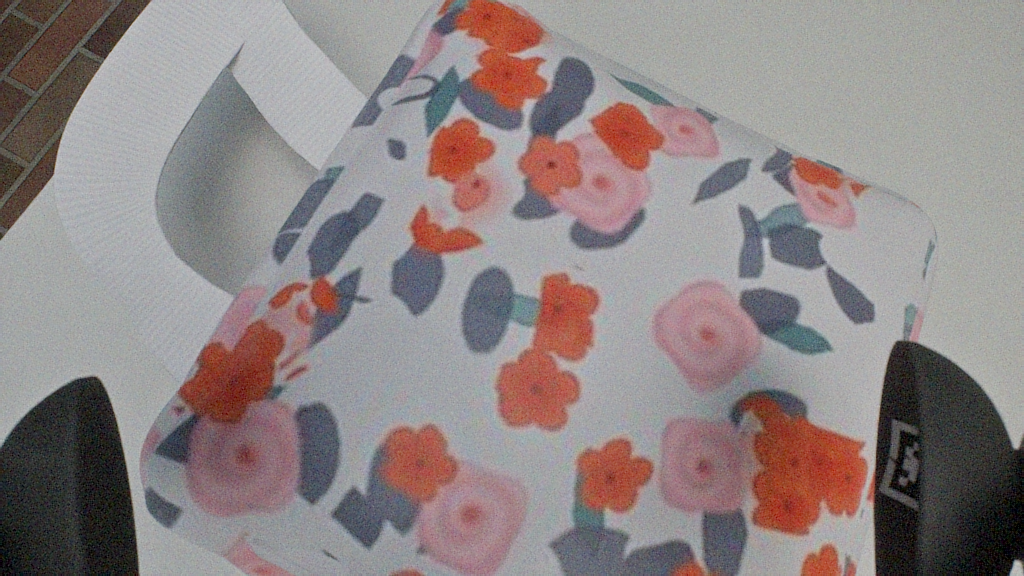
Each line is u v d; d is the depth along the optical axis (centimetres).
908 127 24.8
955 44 25.9
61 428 7.1
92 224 15.4
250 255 21.2
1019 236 24.2
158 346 15.6
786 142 24.1
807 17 25.4
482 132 14.7
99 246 15.4
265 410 12.6
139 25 16.5
